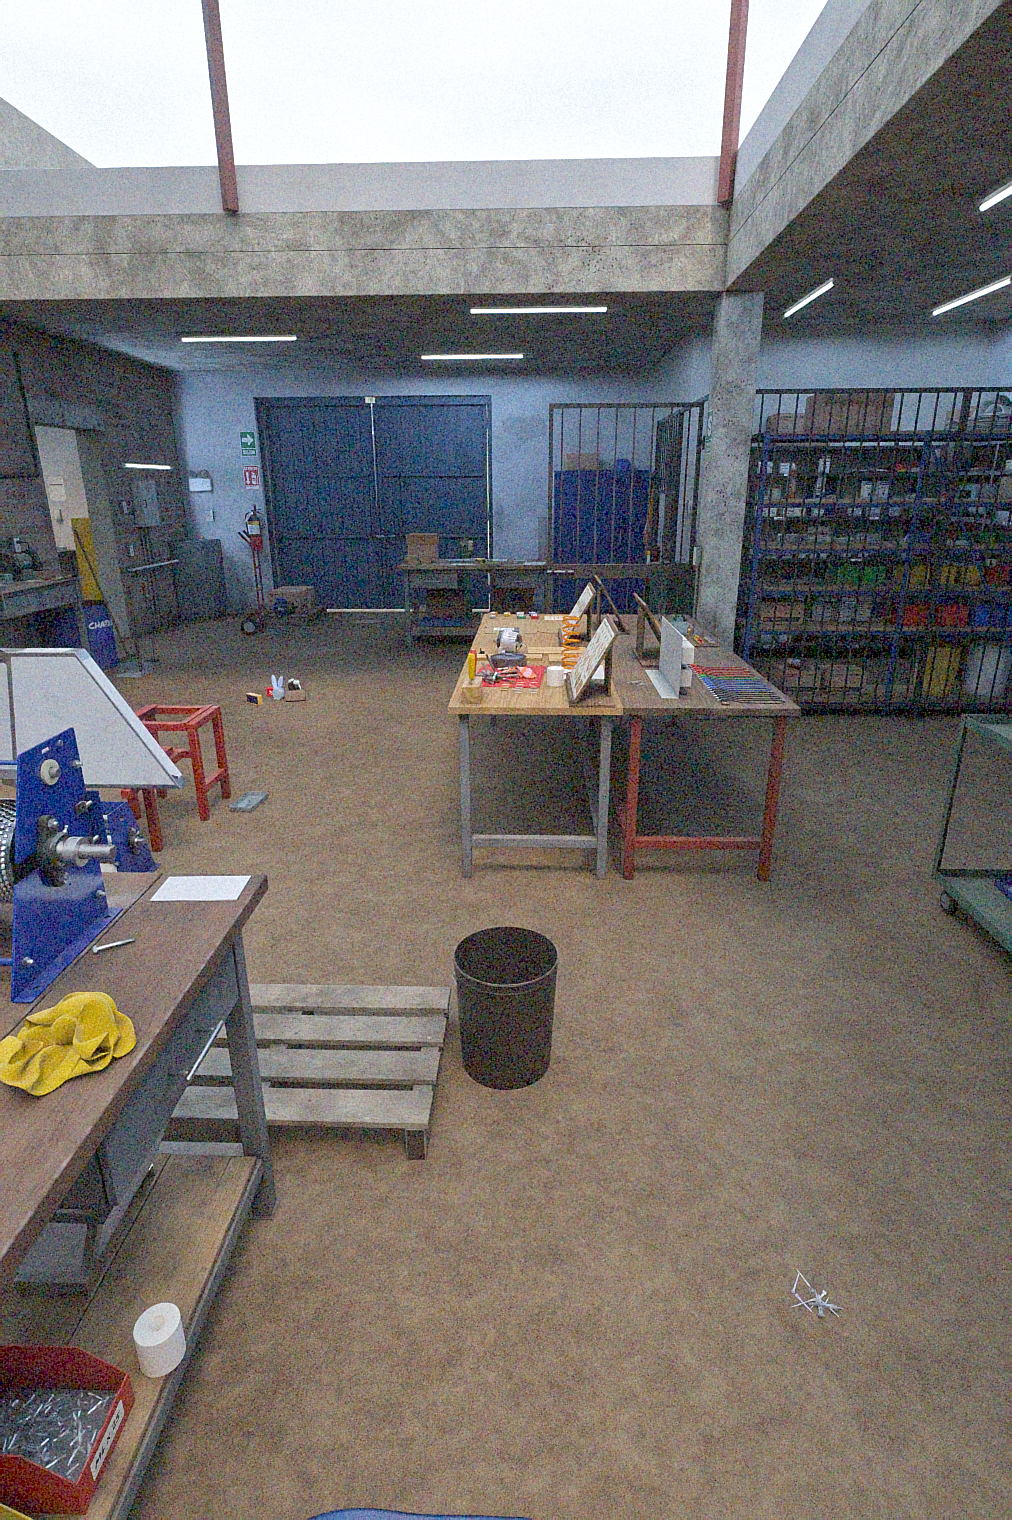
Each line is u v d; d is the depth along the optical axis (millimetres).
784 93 3662
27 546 7092
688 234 4725
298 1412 1441
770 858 3330
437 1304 1630
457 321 6914
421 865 3524
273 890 3311
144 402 9200
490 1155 1993
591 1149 2010
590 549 9824
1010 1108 2135
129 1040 1129
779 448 7068
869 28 2729
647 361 9183
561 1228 1796
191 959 1338
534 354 8658
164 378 9692
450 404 9853
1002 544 5408
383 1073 2105
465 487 10213
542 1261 1720
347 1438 1401
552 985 2173
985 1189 1890
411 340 7797
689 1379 1491
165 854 3642
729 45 4379
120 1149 1151
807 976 2713
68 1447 1191
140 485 8884
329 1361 1525
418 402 9845
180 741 5268
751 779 4535
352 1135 2057
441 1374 1502
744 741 5210
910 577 5357
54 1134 977
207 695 6435
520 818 4018
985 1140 2031
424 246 4792
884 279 5573
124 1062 1099
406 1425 1420
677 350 8036
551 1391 1473
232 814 4085
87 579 9121
